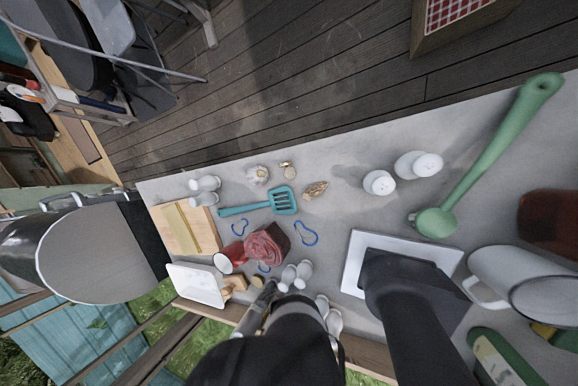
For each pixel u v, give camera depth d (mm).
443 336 181
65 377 4415
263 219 420
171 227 555
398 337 189
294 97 1085
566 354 268
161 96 1525
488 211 242
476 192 240
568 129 194
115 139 2049
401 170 231
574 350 237
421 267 264
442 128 231
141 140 1867
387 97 901
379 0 808
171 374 6024
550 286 224
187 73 1343
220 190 445
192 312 683
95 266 556
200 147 1562
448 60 778
